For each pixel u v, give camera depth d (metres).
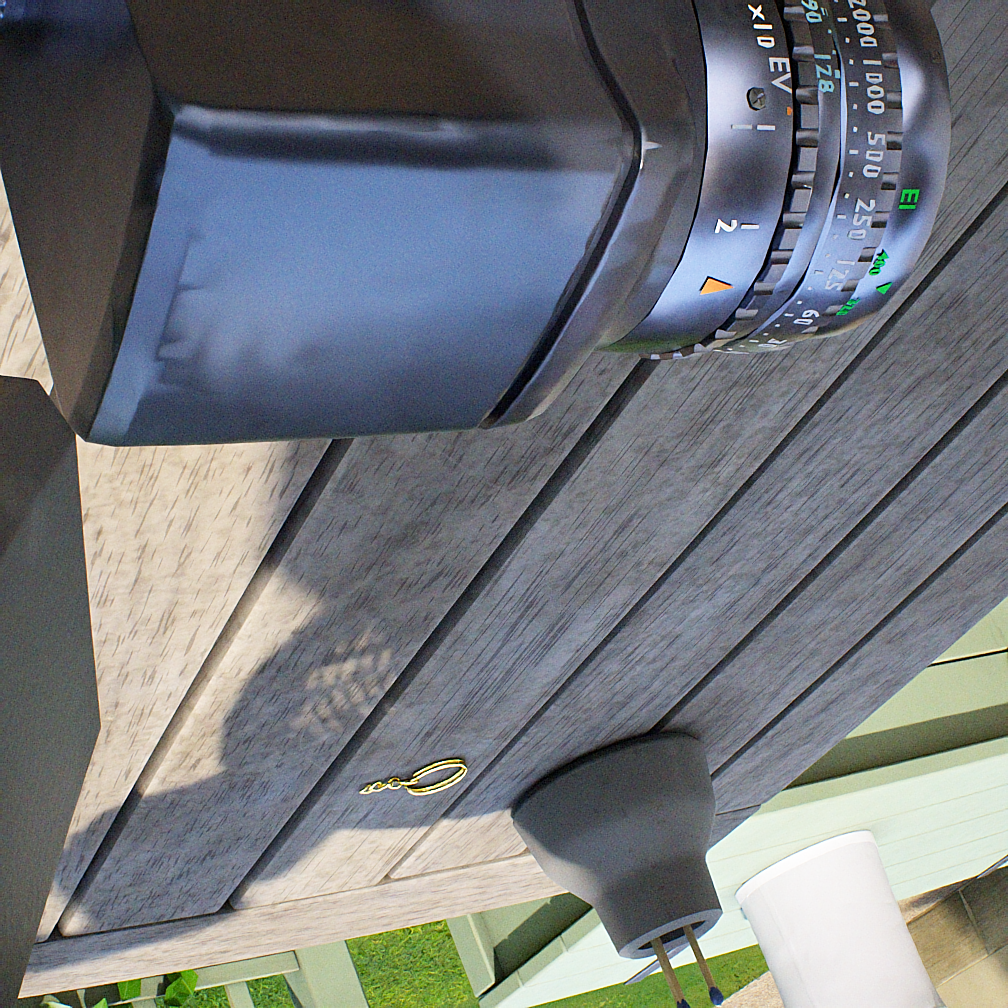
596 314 0.132
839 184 0.137
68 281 0.126
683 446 0.481
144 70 0.105
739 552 0.565
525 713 0.617
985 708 1.965
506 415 0.142
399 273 0.119
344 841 0.669
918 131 0.140
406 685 0.559
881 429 0.524
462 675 0.565
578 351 0.136
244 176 0.108
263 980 3.626
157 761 0.544
